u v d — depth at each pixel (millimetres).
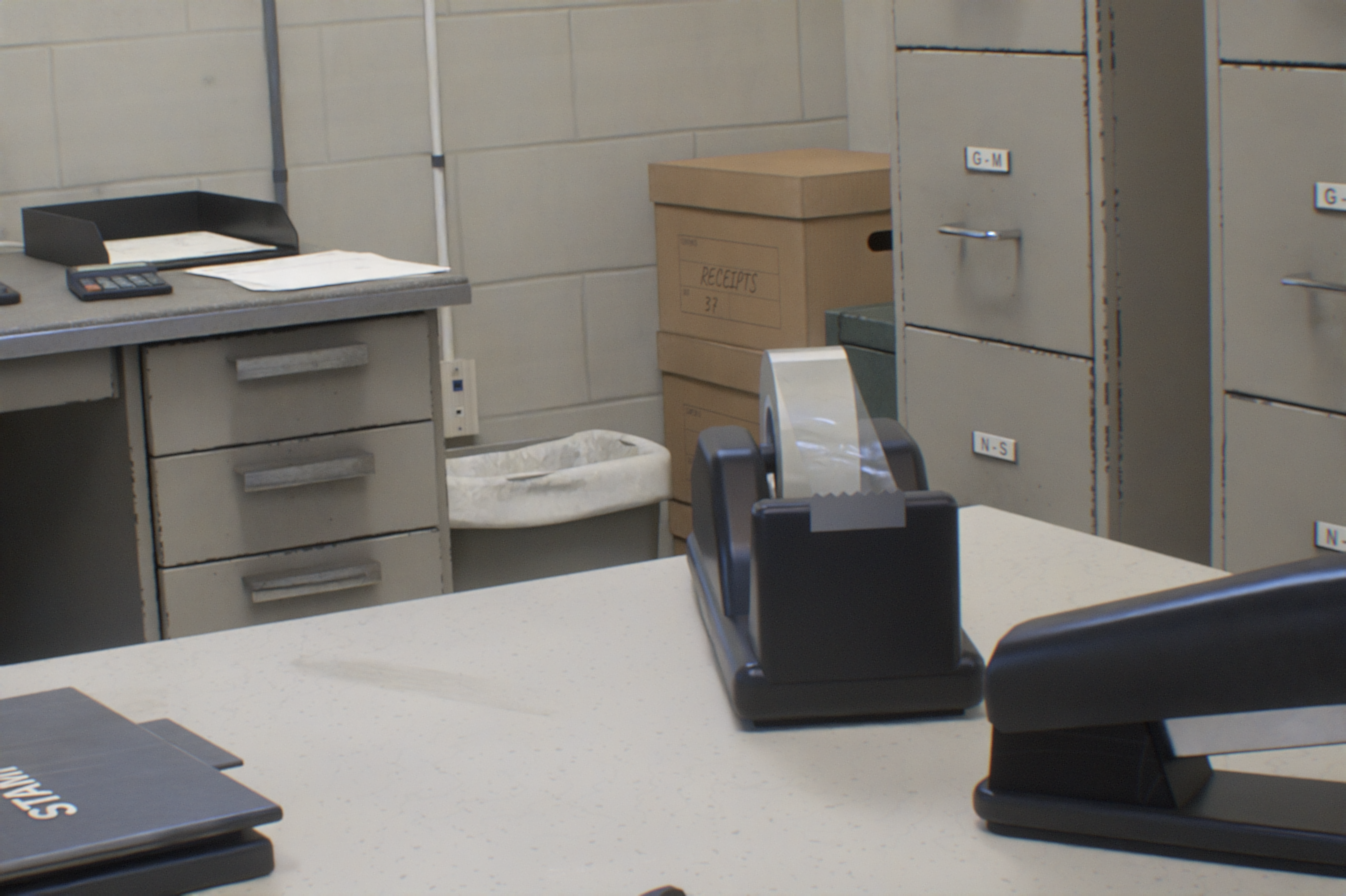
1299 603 488
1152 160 2721
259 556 3131
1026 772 526
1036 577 735
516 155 4083
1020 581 731
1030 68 2775
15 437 3495
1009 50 2805
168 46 3824
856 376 3532
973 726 603
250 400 3099
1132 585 719
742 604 651
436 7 3994
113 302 3092
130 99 3810
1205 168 2753
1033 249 2811
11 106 3737
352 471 3129
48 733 586
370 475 3177
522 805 567
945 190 2941
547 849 538
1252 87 2436
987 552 767
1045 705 518
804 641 603
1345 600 483
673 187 4049
